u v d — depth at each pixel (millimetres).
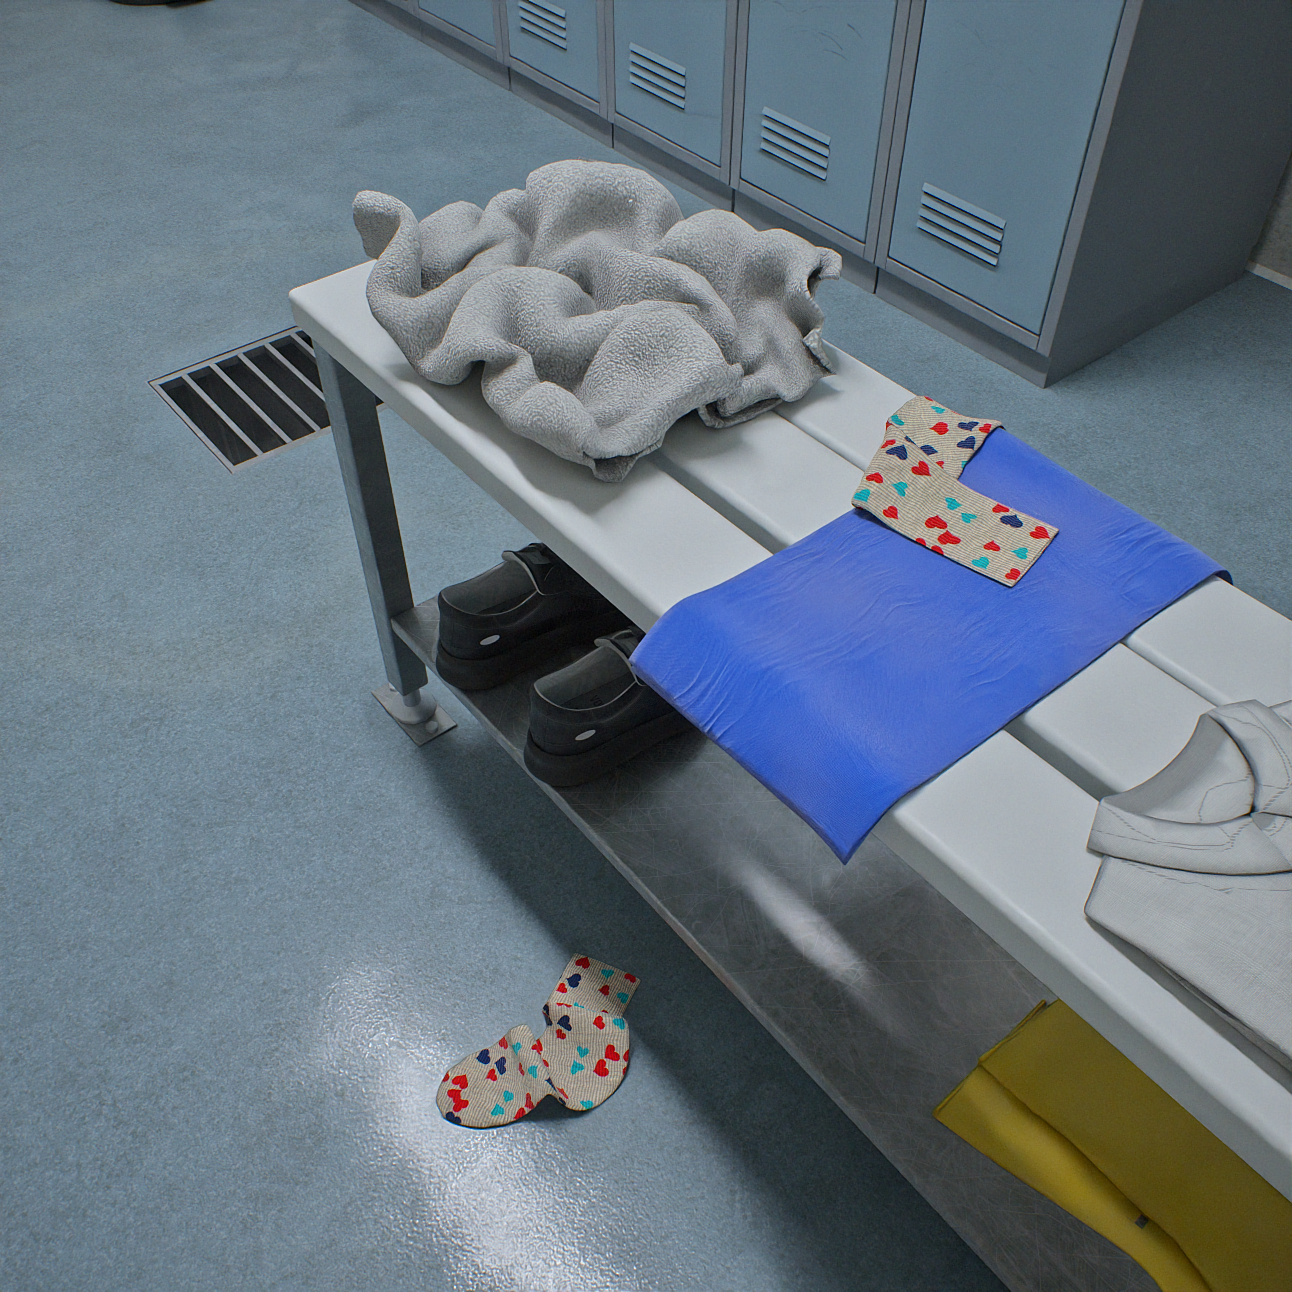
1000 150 1470
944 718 616
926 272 1648
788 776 606
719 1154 921
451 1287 859
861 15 1541
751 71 1734
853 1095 801
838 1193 901
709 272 832
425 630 1096
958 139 1511
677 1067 968
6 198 1977
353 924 1058
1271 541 1389
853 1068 814
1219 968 503
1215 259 1692
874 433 783
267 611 1323
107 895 1080
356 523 1046
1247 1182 746
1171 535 707
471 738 1199
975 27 1422
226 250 1858
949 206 1568
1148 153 1427
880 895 905
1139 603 672
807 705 617
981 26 1415
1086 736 611
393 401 840
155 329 1708
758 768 615
